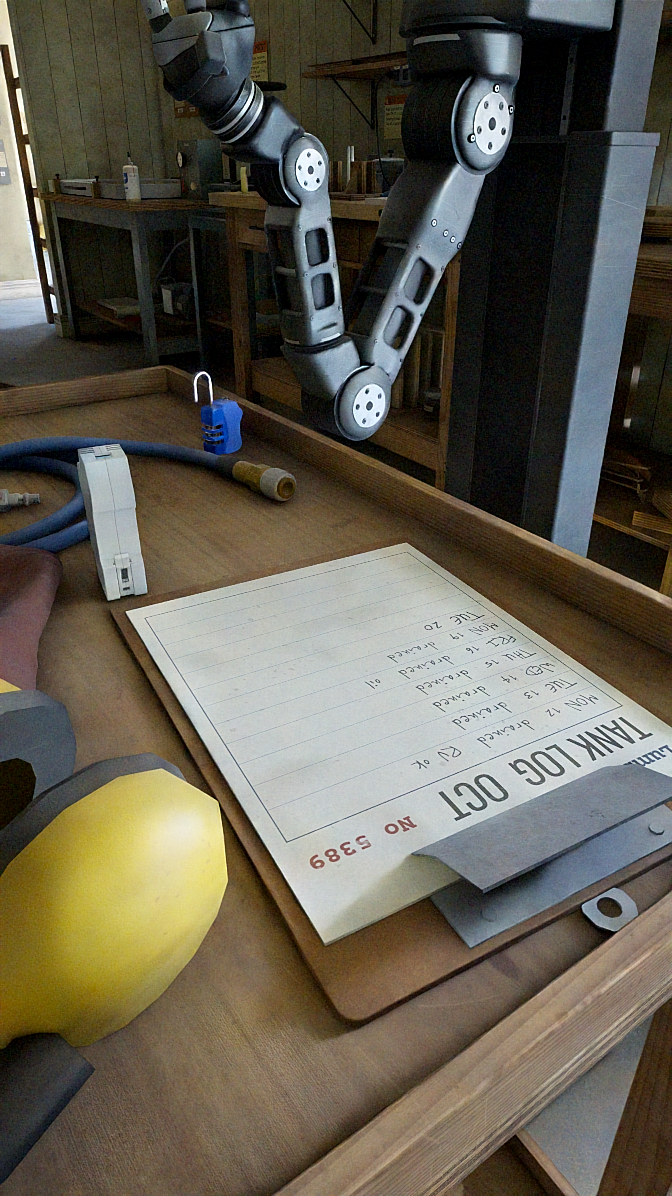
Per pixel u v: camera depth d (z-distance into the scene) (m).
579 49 0.940
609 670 0.449
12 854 0.238
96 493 0.481
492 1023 0.266
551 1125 0.947
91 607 0.511
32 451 0.726
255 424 0.813
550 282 1.060
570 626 0.491
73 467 0.703
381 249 0.962
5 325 5.420
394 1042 0.260
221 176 3.813
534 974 0.282
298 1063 0.254
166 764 0.284
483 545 0.571
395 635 0.471
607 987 0.247
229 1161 0.230
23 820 0.244
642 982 0.264
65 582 0.541
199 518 0.637
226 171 4.406
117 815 0.243
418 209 0.904
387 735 0.390
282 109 0.750
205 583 0.532
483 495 1.277
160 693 0.423
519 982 0.279
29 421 0.870
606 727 0.396
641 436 2.662
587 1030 0.251
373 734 0.391
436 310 3.317
